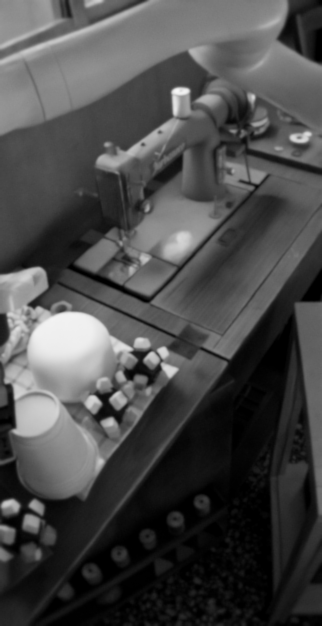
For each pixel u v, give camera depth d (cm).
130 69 45.5
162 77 123.3
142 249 97.3
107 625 116.6
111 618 117.9
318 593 106.0
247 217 103.6
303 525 74.1
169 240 98.8
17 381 77.9
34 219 104.8
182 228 101.2
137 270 93.5
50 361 69.8
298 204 105.9
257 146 120.2
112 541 89.1
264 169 116.4
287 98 53.4
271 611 108.6
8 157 92.7
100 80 45.2
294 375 99.0
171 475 86.0
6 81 42.3
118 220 86.1
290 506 122.0
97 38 44.0
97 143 112.6
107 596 96.5
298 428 154.3
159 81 122.9
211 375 76.7
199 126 93.4
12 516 56.2
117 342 82.2
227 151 102.0
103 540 86.8
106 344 73.0
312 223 101.1
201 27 44.9
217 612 117.8
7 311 43.9
